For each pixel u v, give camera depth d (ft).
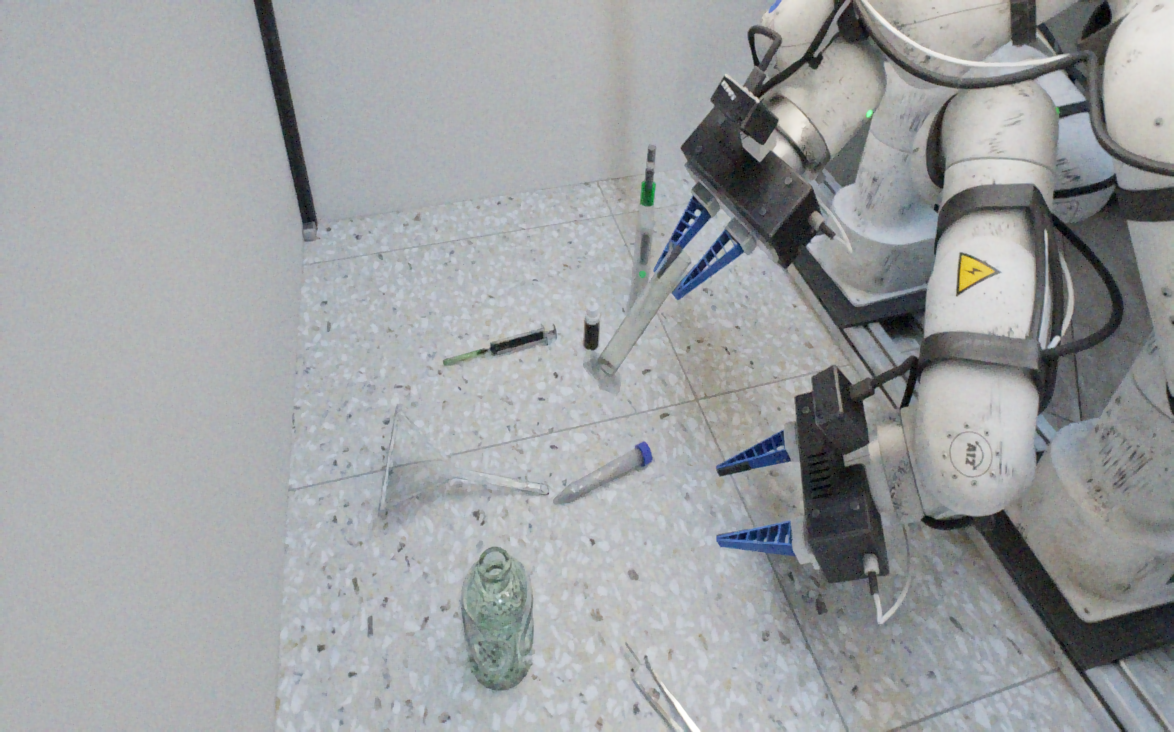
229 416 1.858
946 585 2.234
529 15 3.261
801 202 1.874
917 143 2.126
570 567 2.258
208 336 1.764
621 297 3.188
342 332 2.991
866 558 1.745
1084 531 1.972
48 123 1.089
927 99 2.561
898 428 1.781
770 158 1.958
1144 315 6.934
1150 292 1.422
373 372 2.834
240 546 1.810
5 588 0.851
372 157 3.428
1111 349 6.581
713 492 2.469
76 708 0.970
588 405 2.738
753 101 1.776
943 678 2.029
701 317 3.105
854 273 2.958
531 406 2.728
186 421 1.536
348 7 3.024
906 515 1.766
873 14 1.641
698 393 2.793
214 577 1.587
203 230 1.827
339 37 3.081
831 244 3.029
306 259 3.333
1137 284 7.278
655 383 2.826
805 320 3.105
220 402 1.795
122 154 1.360
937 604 2.189
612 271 3.317
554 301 3.160
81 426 1.079
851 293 2.971
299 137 3.252
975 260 1.599
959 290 1.602
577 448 2.592
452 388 2.784
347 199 3.512
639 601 2.182
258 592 1.917
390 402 2.726
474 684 1.995
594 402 2.749
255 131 2.606
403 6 3.085
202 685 1.433
